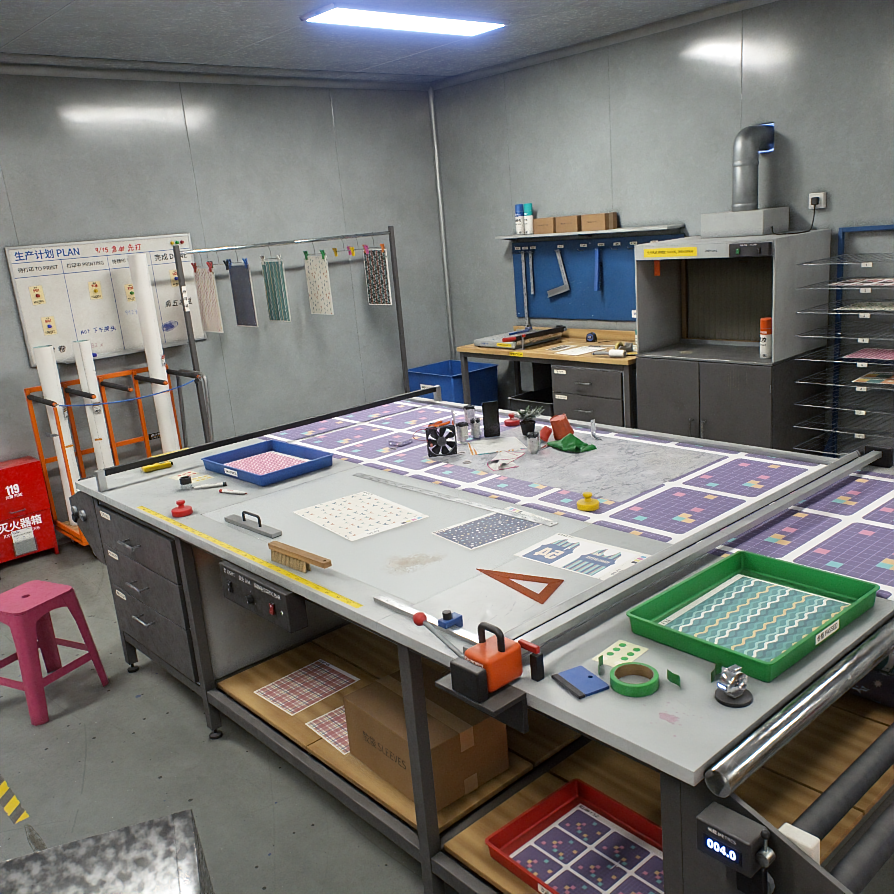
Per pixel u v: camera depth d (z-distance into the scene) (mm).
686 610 2071
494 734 2559
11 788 3141
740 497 2808
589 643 1964
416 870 2564
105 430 5533
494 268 7089
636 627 1974
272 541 2622
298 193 6472
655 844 2266
